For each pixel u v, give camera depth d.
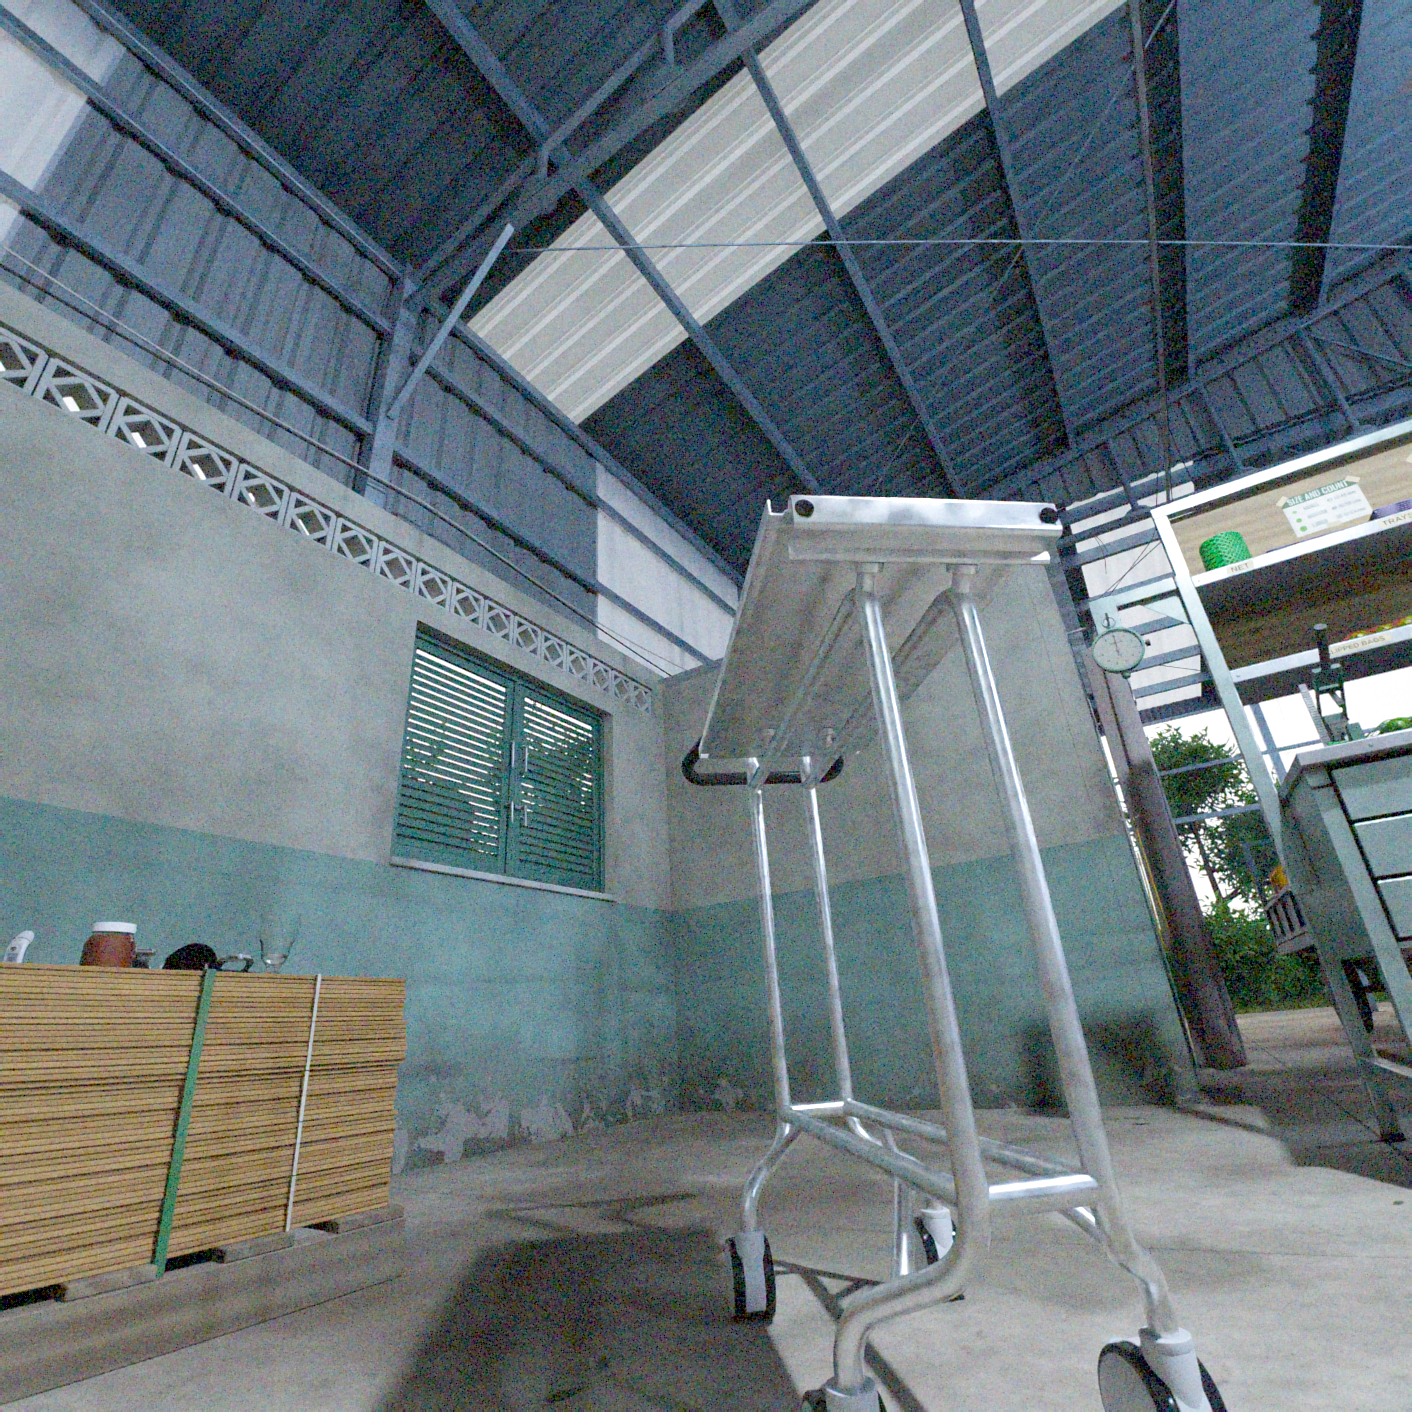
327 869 2.487
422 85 3.220
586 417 4.929
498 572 3.881
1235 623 2.303
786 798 3.991
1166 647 8.151
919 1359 0.862
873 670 0.740
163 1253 1.029
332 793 2.581
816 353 4.923
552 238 3.904
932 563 0.859
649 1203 1.776
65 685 1.970
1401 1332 0.795
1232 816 16.718
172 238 2.735
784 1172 2.039
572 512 4.653
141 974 1.120
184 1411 0.819
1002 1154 0.702
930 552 0.772
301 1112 1.256
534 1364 0.919
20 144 2.348
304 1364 0.943
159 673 2.191
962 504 0.762
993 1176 1.789
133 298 2.544
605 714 4.200
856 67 3.525
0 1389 0.834
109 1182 1.008
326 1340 1.023
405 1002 2.599
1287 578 2.135
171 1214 1.052
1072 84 3.796
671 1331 1.000
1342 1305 0.883
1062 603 4.149
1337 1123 2.009
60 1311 0.904
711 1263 1.287
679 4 3.058
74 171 2.466
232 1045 1.198
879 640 0.749
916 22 3.412
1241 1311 0.903
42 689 1.921
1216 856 16.504
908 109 3.740
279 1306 1.123
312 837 2.473
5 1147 0.929
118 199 2.583
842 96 3.623
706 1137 2.795
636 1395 0.823
